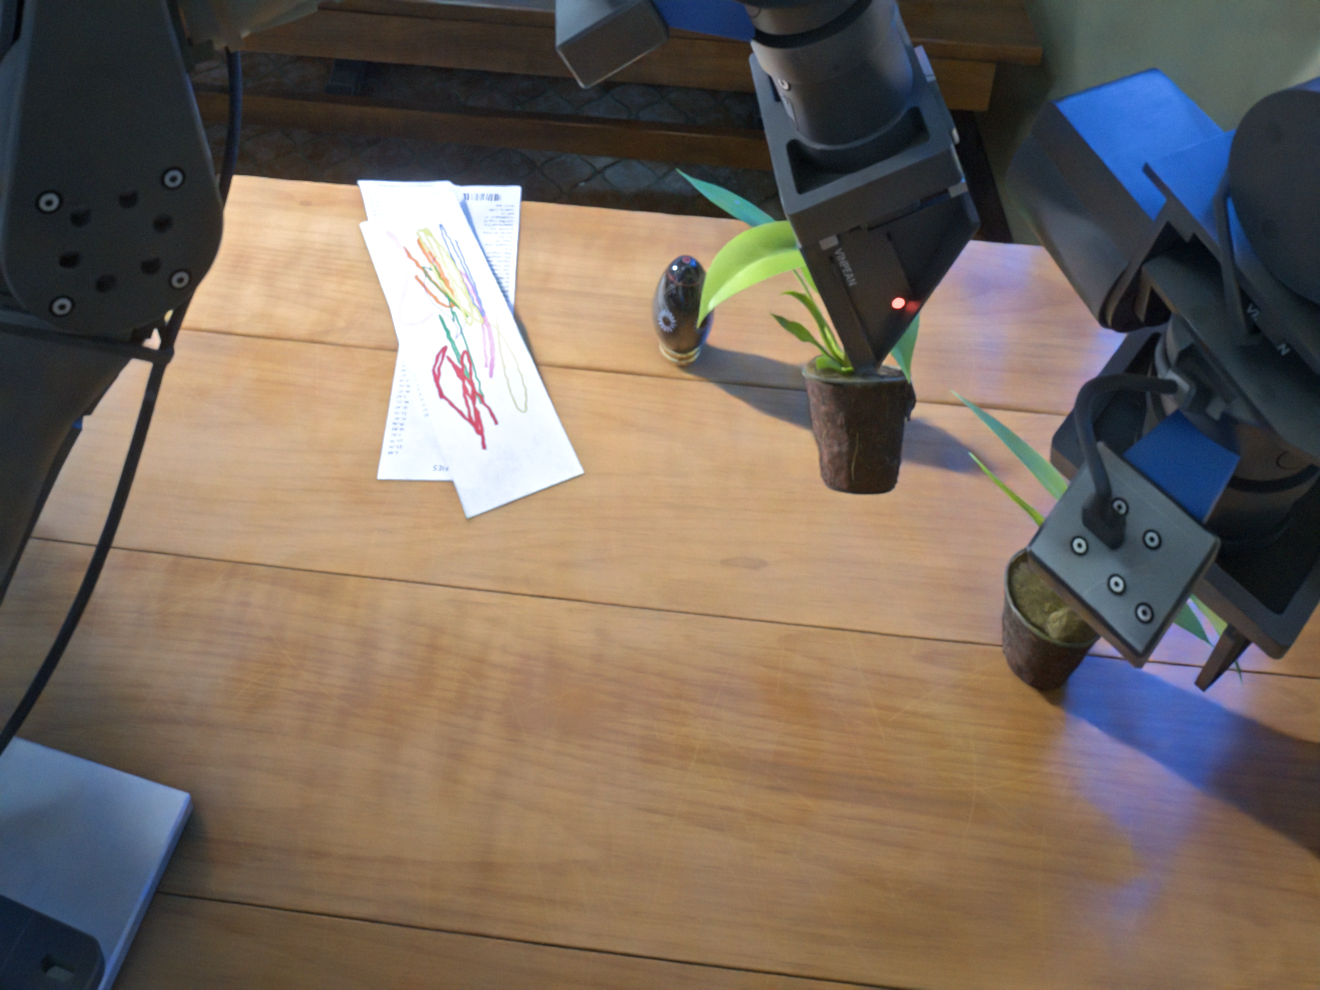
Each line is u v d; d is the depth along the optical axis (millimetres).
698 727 588
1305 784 571
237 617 628
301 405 743
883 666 615
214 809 551
